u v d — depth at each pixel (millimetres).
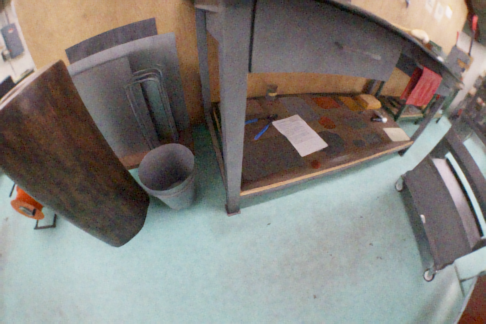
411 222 803
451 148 503
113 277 606
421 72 369
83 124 403
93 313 462
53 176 318
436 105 738
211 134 959
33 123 221
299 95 1247
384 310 505
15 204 463
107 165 544
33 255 529
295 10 226
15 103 158
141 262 679
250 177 761
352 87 1370
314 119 1051
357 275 653
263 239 791
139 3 528
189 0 604
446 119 2053
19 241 538
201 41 753
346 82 1305
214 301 604
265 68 317
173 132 997
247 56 287
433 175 634
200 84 1027
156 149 773
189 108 1143
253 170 784
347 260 708
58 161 321
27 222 646
